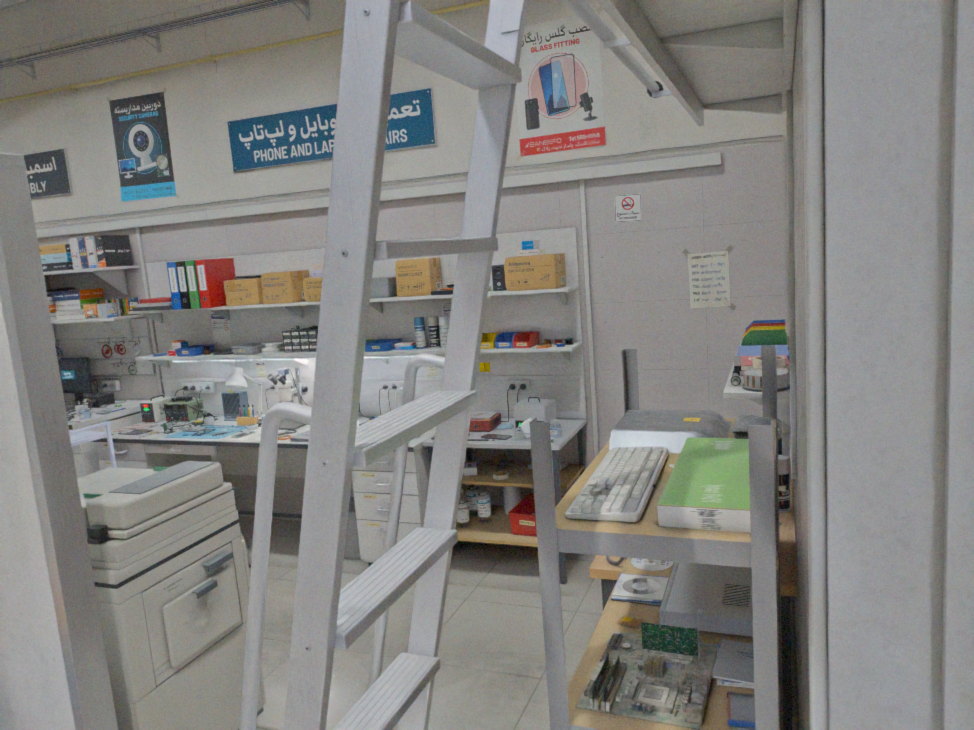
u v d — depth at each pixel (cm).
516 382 448.8
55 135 554.5
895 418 62.0
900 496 62.9
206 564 268.3
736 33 155.5
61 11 532.9
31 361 199.4
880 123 58.9
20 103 561.5
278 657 350.4
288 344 495.8
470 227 123.3
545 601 139.1
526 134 427.4
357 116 83.3
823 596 67.2
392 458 417.1
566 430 418.1
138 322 553.4
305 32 466.8
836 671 67.2
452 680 320.5
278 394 518.7
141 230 540.1
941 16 56.3
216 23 488.8
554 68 415.2
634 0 132.9
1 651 221.0
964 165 56.3
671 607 174.2
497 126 118.8
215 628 271.9
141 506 243.9
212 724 272.6
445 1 431.4
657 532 130.9
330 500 93.6
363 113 83.0
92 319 531.2
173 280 497.7
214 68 495.2
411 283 444.0
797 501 224.3
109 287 560.3
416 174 456.1
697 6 140.6
